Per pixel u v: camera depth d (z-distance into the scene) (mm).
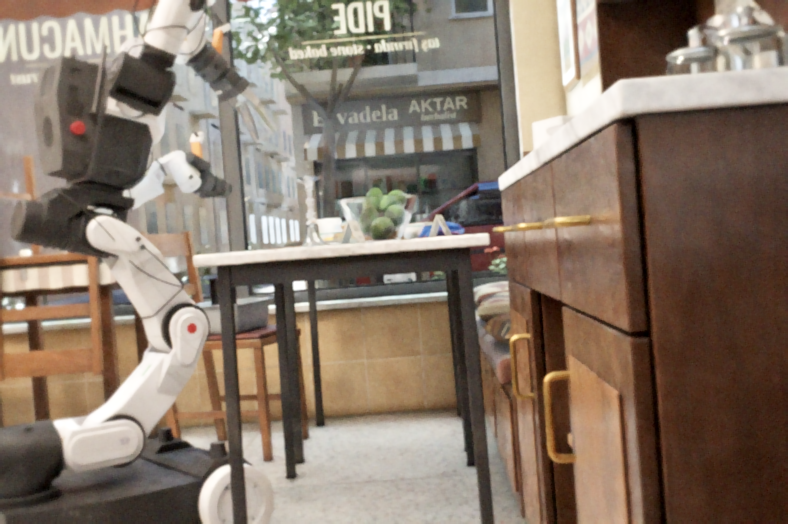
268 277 2389
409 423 4096
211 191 3140
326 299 4406
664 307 889
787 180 884
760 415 889
